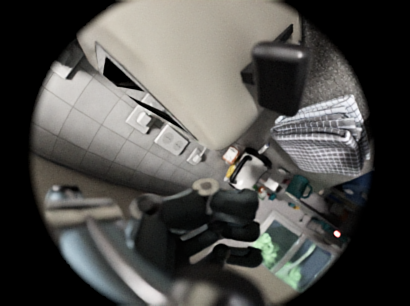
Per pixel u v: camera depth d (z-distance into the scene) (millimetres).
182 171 638
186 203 53
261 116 305
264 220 1644
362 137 92
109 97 266
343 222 949
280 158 436
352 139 84
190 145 587
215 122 63
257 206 53
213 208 58
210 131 68
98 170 329
